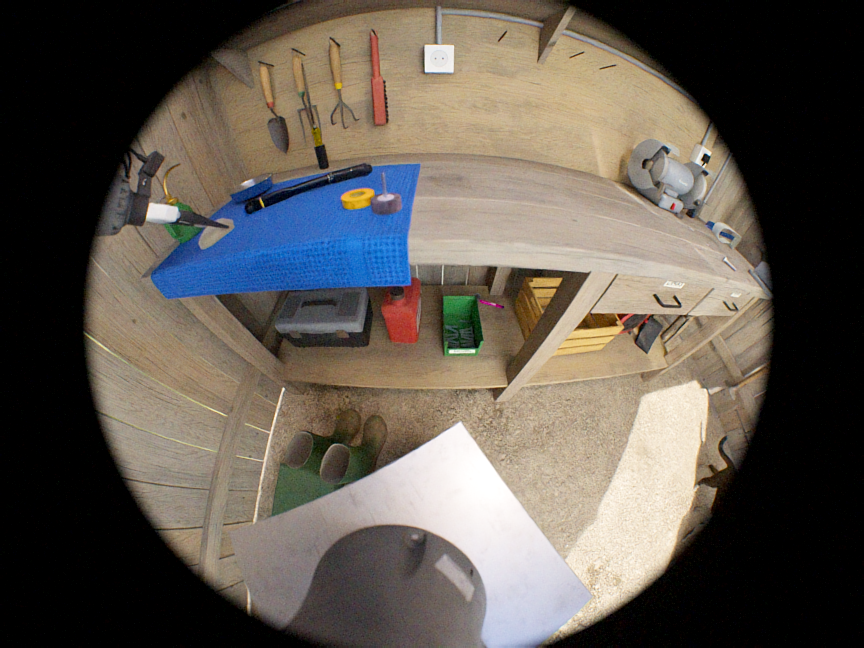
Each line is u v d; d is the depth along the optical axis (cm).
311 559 18.5
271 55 32.2
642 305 42.6
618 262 28.6
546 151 61.2
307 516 22.4
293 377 83.9
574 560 50.7
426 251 29.4
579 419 90.5
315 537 20.6
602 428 86.0
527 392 101.5
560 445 83.9
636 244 30.6
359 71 42.2
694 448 67.0
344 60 38.7
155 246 34.3
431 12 28.5
